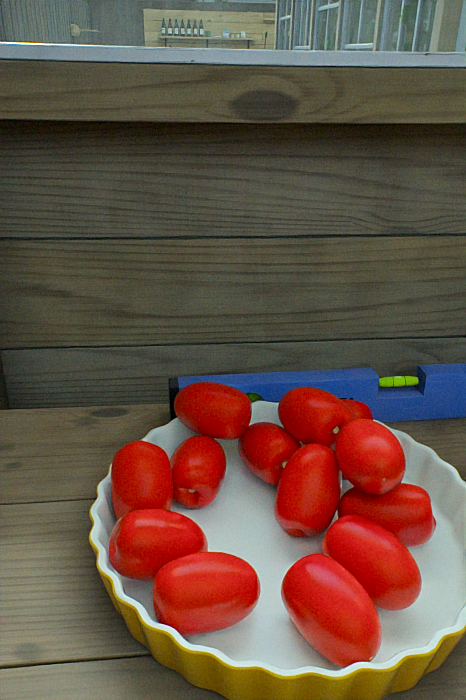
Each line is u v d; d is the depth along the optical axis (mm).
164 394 695
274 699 334
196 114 530
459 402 619
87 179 587
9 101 511
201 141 583
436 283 671
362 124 592
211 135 582
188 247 625
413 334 696
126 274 631
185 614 354
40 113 517
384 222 636
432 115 551
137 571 385
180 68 514
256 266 642
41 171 580
